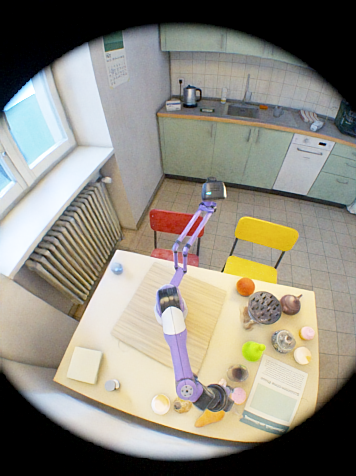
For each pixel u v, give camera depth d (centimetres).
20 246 85.0
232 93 209.4
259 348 66.6
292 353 76.1
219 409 43.0
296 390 66.9
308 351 73.5
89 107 116.3
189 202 242.9
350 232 208.8
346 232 208.9
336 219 221.5
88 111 118.8
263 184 234.6
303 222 219.2
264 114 193.3
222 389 45.9
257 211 230.9
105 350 79.1
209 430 61.1
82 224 131.9
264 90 197.0
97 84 104.3
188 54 186.6
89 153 134.3
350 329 144.8
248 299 91.5
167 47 162.7
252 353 71.5
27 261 101.0
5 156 88.1
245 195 248.8
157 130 214.1
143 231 215.9
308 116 191.9
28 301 90.4
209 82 206.1
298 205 236.6
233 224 219.2
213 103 213.8
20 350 86.9
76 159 130.1
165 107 207.1
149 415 64.7
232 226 217.4
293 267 184.1
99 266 169.1
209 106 197.7
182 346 42.7
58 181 115.0
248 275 131.3
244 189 255.5
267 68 177.7
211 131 196.9
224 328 83.9
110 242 176.9
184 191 256.0
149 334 81.8
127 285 97.3
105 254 170.5
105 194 160.1
